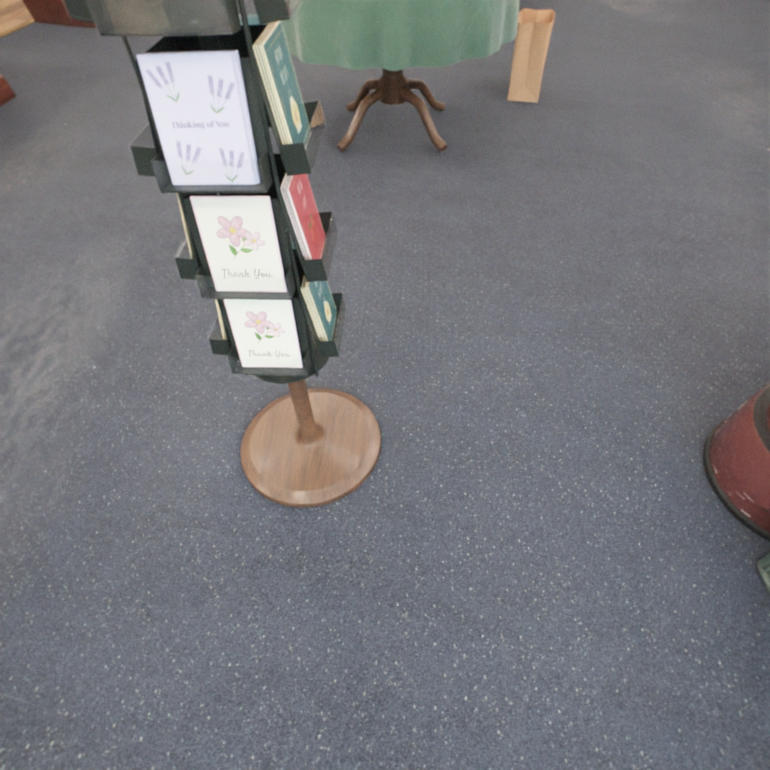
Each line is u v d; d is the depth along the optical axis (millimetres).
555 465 1431
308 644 1143
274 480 1377
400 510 1351
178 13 598
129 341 1792
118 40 4150
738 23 3996
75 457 1480
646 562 1247
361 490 1391
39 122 3083
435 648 1133
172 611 1194
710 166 2544
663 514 1328
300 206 863
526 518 1330
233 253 857
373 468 1431
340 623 1172
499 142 2737
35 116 3143
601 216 2249
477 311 1858
